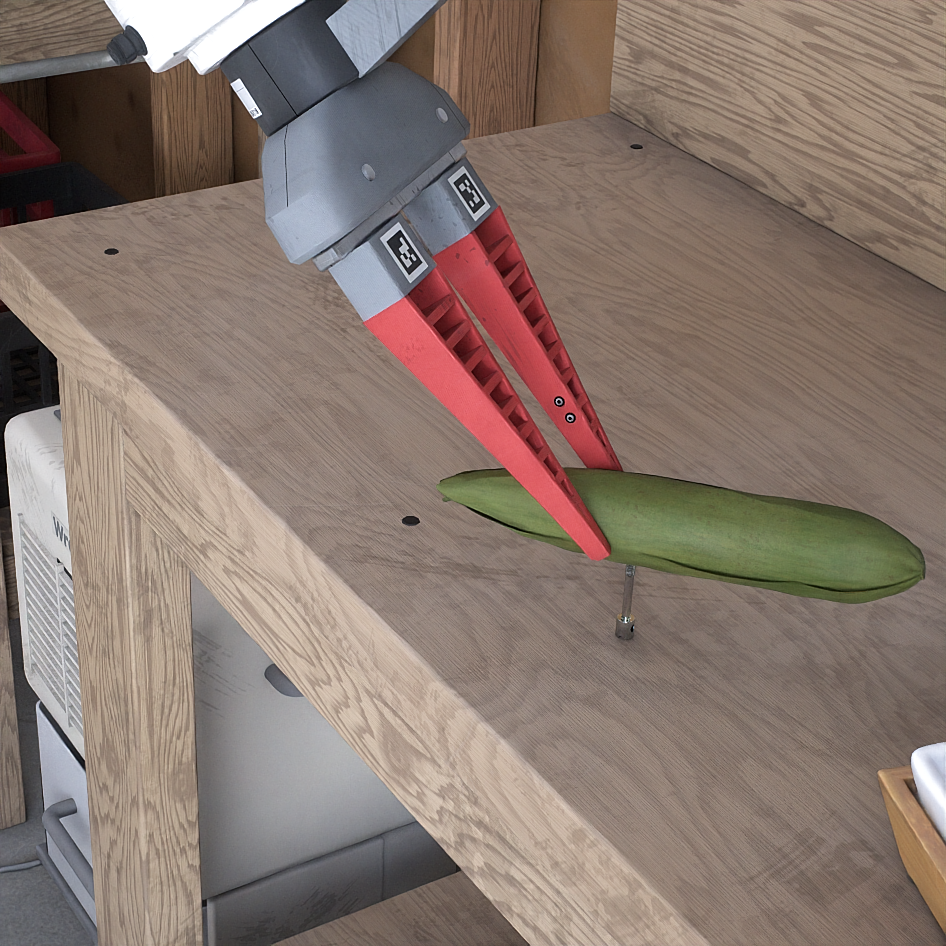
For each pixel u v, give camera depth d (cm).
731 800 71.5
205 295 105.6
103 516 115.0
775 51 116.4
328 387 97.3
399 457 91.7
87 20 172.4
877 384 99.8
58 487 160.0
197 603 145.4
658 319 105.2
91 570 119.2
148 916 126.6
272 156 67.3
